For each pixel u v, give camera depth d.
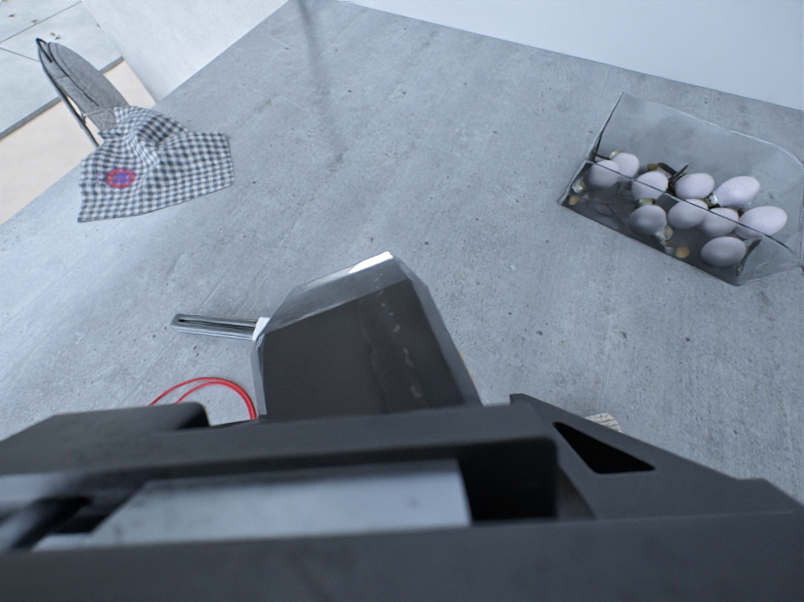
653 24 0.650
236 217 0.508
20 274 0.453
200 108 0.631
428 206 0.527
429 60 0.728
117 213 0.504
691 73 0.691
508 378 0.400
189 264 0.466
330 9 0.828
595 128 0.629
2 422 0.365
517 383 0.397
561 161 0.584
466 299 0.450
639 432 0.374
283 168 0.560
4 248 0.472
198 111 0.627
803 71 0.622
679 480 0.052
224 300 0.441
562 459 0.060
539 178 0.562
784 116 0.660
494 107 0.653
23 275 0.452
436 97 0.664
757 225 0.442
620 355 0.417
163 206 0.513
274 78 0.683
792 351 0.424
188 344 0.411
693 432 0.375
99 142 1.784
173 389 0.385
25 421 0.366
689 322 0.441
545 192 0.547
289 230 0.498
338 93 0.664
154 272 0.459
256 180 0.546
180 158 0.543
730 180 0.484
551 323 0.435
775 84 0.653
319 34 0.770
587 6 0.667
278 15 0.808
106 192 0.520
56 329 0.417
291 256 0.476
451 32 0.788
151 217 0.504
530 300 0.451
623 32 0.679
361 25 0.794
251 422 0.070
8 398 0.377
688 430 0.376
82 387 0.384
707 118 0.651
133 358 0.401
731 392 0.398
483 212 0.524
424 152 0.587
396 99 0.658
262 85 0.671
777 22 0.583
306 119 0.623
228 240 0.487
